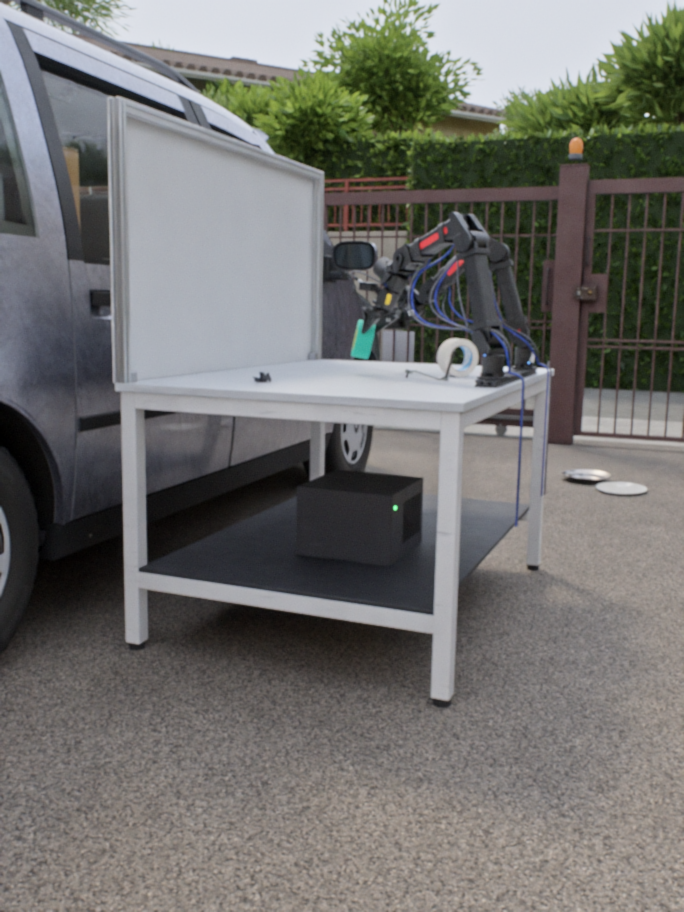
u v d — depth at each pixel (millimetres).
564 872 1509
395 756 1889
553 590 3027
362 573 2383
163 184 2470
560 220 6121
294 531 2814
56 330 2339
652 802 1730
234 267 2874
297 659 2398
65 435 2407
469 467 5346
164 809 1676
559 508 4282
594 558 3428
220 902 1418
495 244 2805
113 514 2698
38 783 1759
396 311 2868
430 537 2770
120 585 2999
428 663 2387
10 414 2293
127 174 2316
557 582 3117
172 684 2227
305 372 2816
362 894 1444
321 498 2495
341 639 2548
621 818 1673
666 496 4605
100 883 1460
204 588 2328
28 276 2234
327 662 2382
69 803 1691
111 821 1635
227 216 2808
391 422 2073
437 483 4840
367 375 2737
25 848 1549
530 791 1761
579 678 2307
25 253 2224
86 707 2092
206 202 2686
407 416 2056
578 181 6045
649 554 3498
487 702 2157
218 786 1760
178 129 2465
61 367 2365
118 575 3109
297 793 1739
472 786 1776
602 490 4649
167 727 2001
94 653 2415
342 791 1749
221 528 3786
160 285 2493
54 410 2353
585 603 2899
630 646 2533
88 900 1418
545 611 2815
